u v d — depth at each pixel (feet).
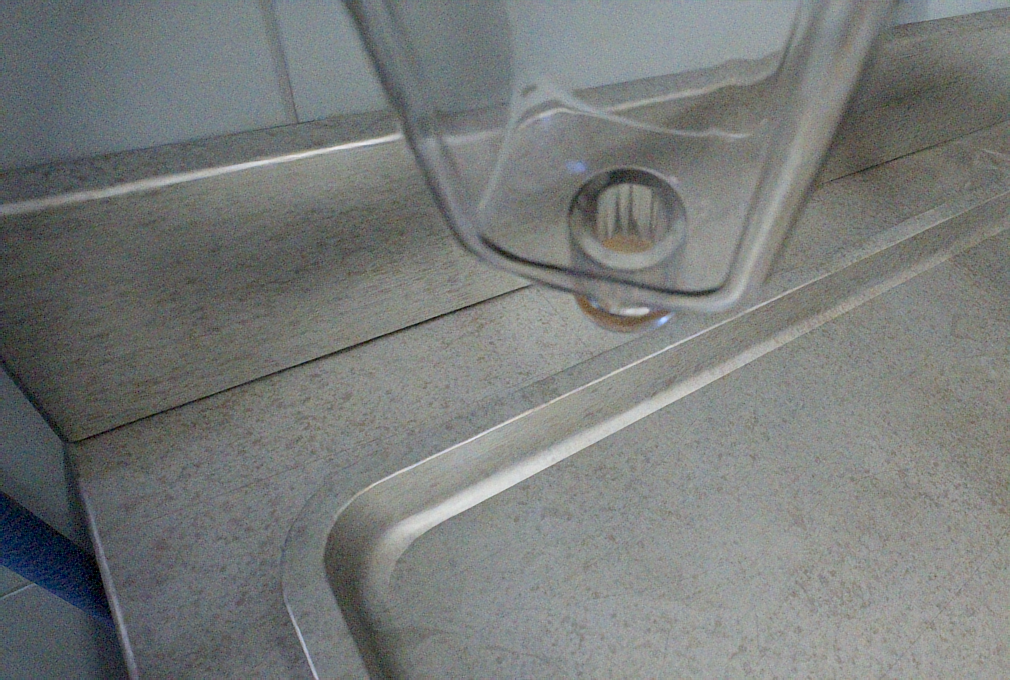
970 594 0.922
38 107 0.600
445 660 0.717
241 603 0.715
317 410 0.873
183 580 0.716
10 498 0.755
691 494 0.914
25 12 0.554
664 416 0.984
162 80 0.645
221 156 0.684
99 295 0.680
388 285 0.907
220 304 0.771
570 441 0.913
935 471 1.043
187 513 0.758
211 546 0.743
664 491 0.907
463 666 0.718
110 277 0.675
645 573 0.830
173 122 0.674
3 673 1.022
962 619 0.895
